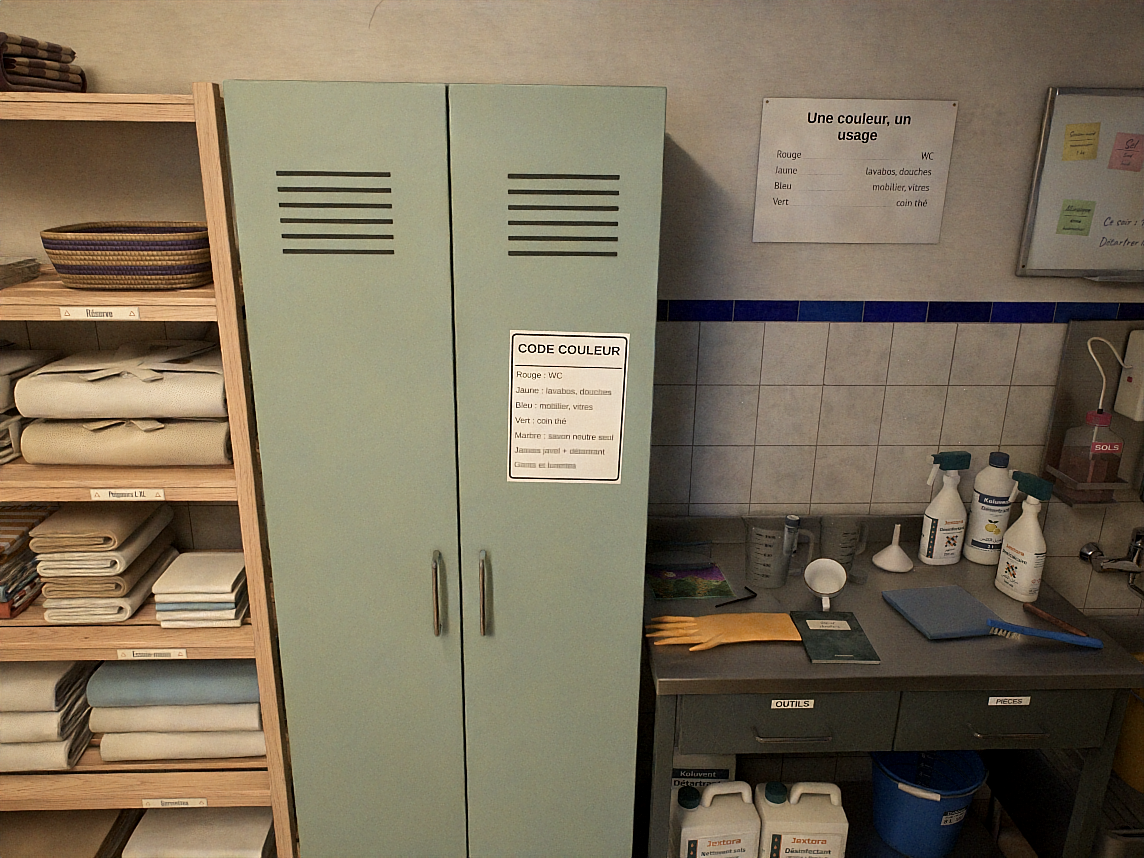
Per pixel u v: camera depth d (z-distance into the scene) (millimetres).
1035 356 2051
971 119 1881
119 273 1556
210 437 1653
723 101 1848
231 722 1878
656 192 1393
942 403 2079
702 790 2005
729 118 1859
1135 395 2005
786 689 1623
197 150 1835
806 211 1921
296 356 1450
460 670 1650
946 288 1993
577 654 1649
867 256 1963
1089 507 2035
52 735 1828
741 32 1808
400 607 1603
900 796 2084
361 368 1461
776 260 1957
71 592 1765
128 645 1719
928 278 1984
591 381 1484
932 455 1992
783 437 2088
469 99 1338
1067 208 1936
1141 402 1993
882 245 1957
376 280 1417
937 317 2012
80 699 1925
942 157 1898
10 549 1773
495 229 1400
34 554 1876
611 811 1765
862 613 1839
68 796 1822
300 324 1434
